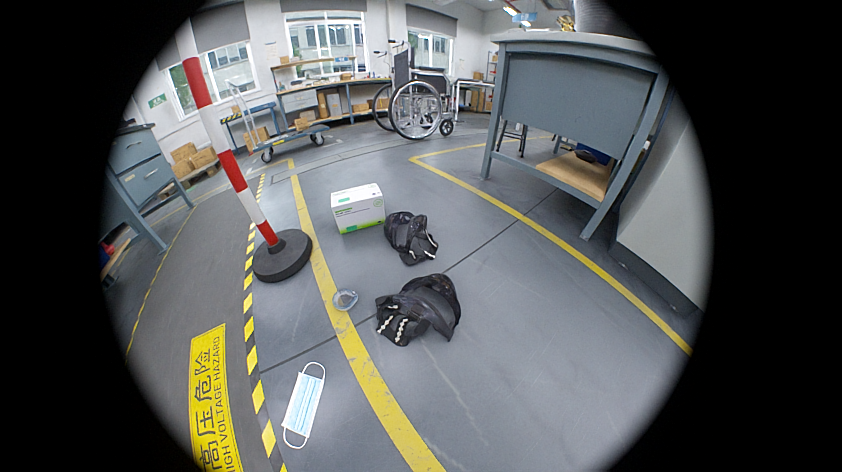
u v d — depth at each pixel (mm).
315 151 1676
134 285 429
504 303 451
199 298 440
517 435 219
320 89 2690
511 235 651
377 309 432
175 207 1125
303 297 483
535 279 498
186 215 948
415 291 498
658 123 390
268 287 504
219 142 298
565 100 493
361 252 614
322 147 1775
